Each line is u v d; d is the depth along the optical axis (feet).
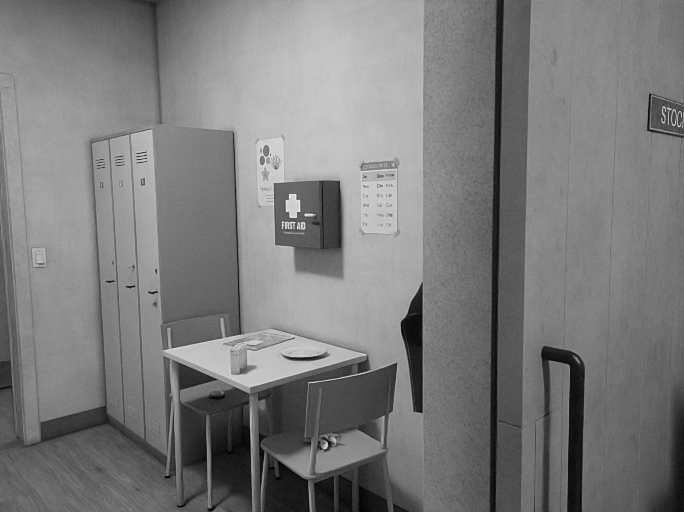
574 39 2.456
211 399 8.840
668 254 3.479
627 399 3.167
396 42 7.118
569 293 2.592
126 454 10.316
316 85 8.317
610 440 3.034
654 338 3.406
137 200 9.754
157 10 11.858
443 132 2.623
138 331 10.177
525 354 2.348
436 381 2.772
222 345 8.542
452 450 2.733
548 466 2.555
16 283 10.463
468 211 2.555
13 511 8.508
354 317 8.103
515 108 2.277
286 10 8.696
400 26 7.051
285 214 8.480
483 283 2.526
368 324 7.899
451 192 2.616
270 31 9.039
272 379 6.871
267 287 9.683
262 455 10.171
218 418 10.228
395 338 7.534
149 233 9.500
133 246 10.042
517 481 2.408
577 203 2.587
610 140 2.786
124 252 10.370
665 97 3.257
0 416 12.304
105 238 11.019
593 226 2.720
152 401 9.951
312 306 8.803
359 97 7.678
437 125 2.645
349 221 8.021
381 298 7.669
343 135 7.972
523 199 2.281
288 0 8.640
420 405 7.094
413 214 7.131
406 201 7.200
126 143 9.900
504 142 2.325
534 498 2.484
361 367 8.076
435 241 2.708
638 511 3.392
